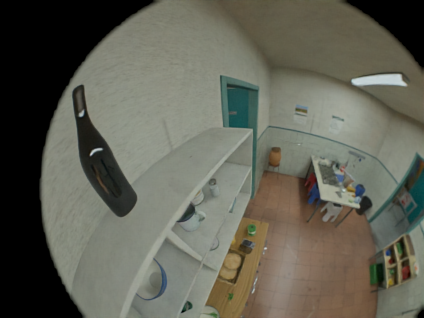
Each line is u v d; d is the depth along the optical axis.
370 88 0.815
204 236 0.368
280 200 2.527
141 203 0.192
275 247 1.776
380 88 0.574
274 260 1.614
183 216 0.405
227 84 0.592
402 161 0.971
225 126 0.719
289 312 0.981
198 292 0.375
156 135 0.295
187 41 0.169
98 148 0.078
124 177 0.157
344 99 1.464
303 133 2.338
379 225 1.801
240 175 0.614
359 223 1.957
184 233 0.368
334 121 1.882
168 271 0.259
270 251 1.728
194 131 0.477
